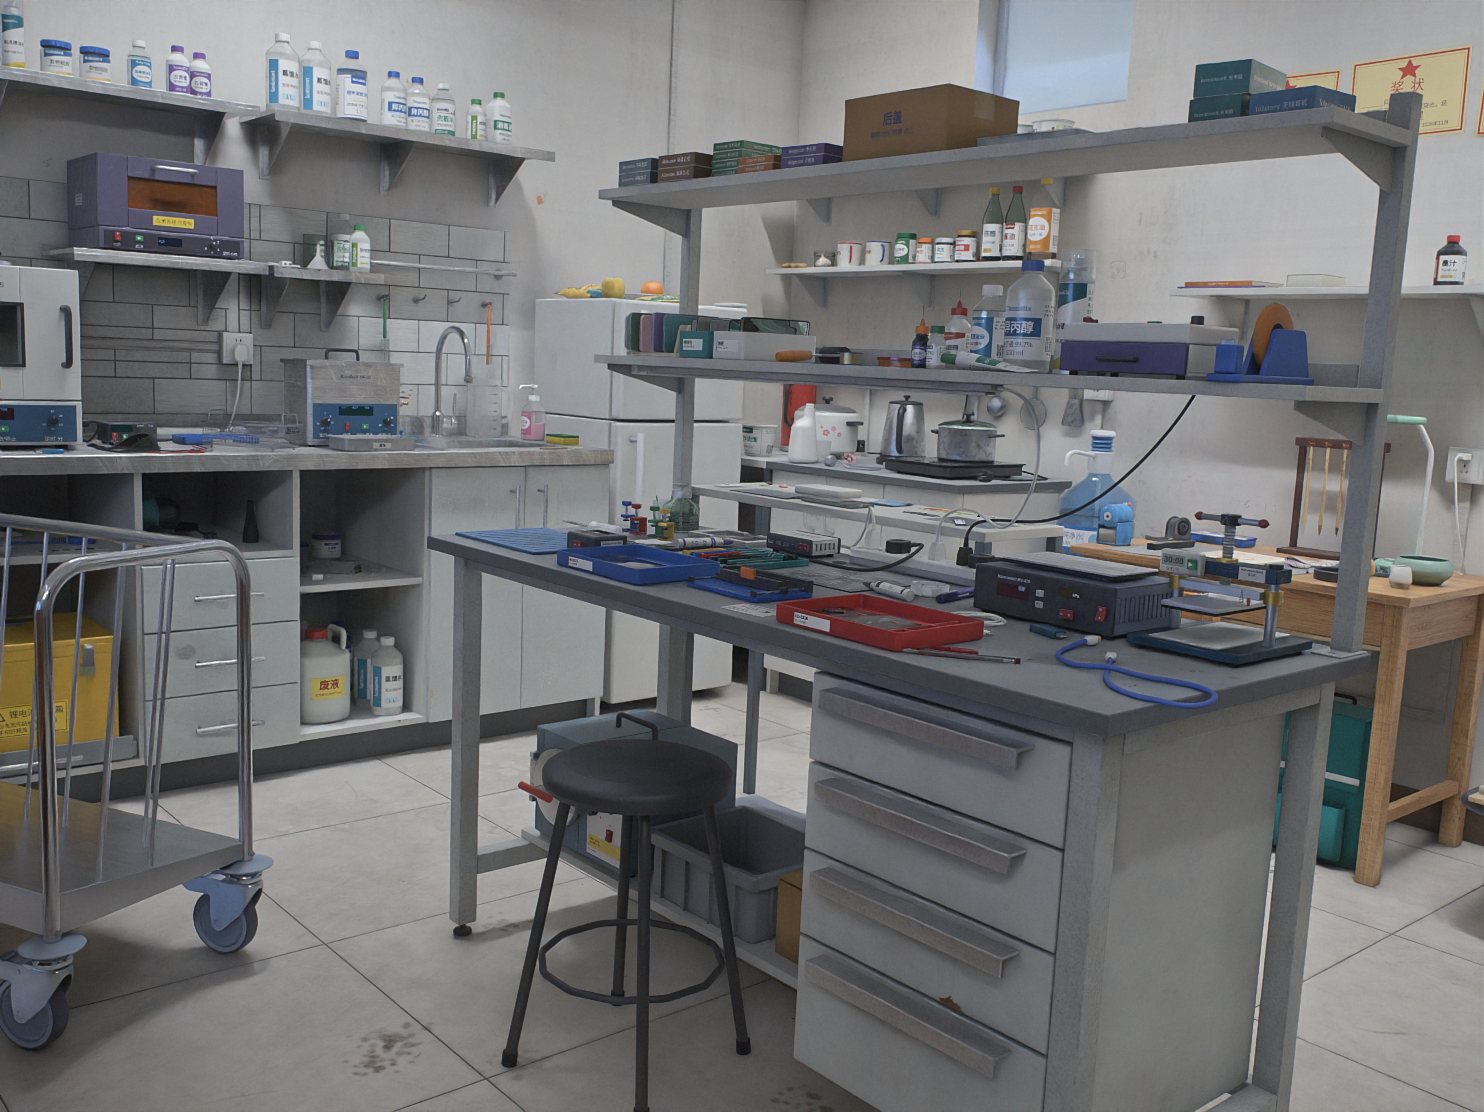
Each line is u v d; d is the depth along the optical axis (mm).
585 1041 2255
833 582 2192
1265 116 1626
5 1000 2154
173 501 3527
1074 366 1877
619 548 2336
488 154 4221
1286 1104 1895
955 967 1660
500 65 4315
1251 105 1711
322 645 3679
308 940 2589
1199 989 1775
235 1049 2180
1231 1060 1860
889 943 1744
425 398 4294
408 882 2890
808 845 1850
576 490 3998
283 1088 2073
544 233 4502
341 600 4152
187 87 3550
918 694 1682
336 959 2514
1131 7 4180
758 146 2410
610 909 2796
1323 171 3639
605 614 4285
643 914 2021
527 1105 2056
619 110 4626
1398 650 3029
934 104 2035
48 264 3544
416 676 3804
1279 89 1775
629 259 4736
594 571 2171
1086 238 4215
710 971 2533
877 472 4268
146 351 3731
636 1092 2016
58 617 3410
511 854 2679
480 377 4411
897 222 4806
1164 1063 1741
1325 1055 2319
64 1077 2077
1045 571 1932
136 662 3272
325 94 3791
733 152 2405
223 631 3373
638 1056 2016
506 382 4476
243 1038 2216
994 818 1600
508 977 2473
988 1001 1623
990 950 1582
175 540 2352
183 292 3773
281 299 3838
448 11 4176
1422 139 3441
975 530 2321
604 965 2538
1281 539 3790
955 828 1626
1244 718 1669
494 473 3811
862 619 1815
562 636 4037
